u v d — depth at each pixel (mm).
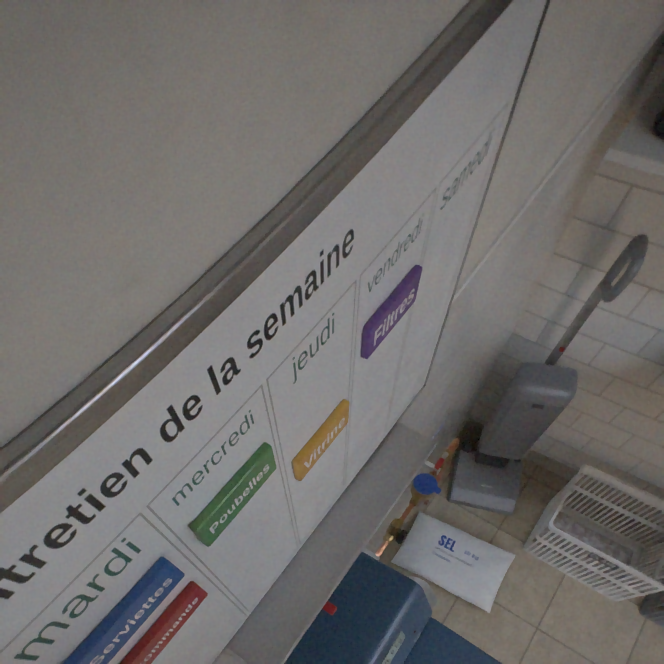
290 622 662
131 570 313
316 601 674
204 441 301
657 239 1260
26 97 150
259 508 452
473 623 1858
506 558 1868
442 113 347
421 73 302
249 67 207
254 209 248
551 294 1507
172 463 284
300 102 240
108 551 279
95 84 163
